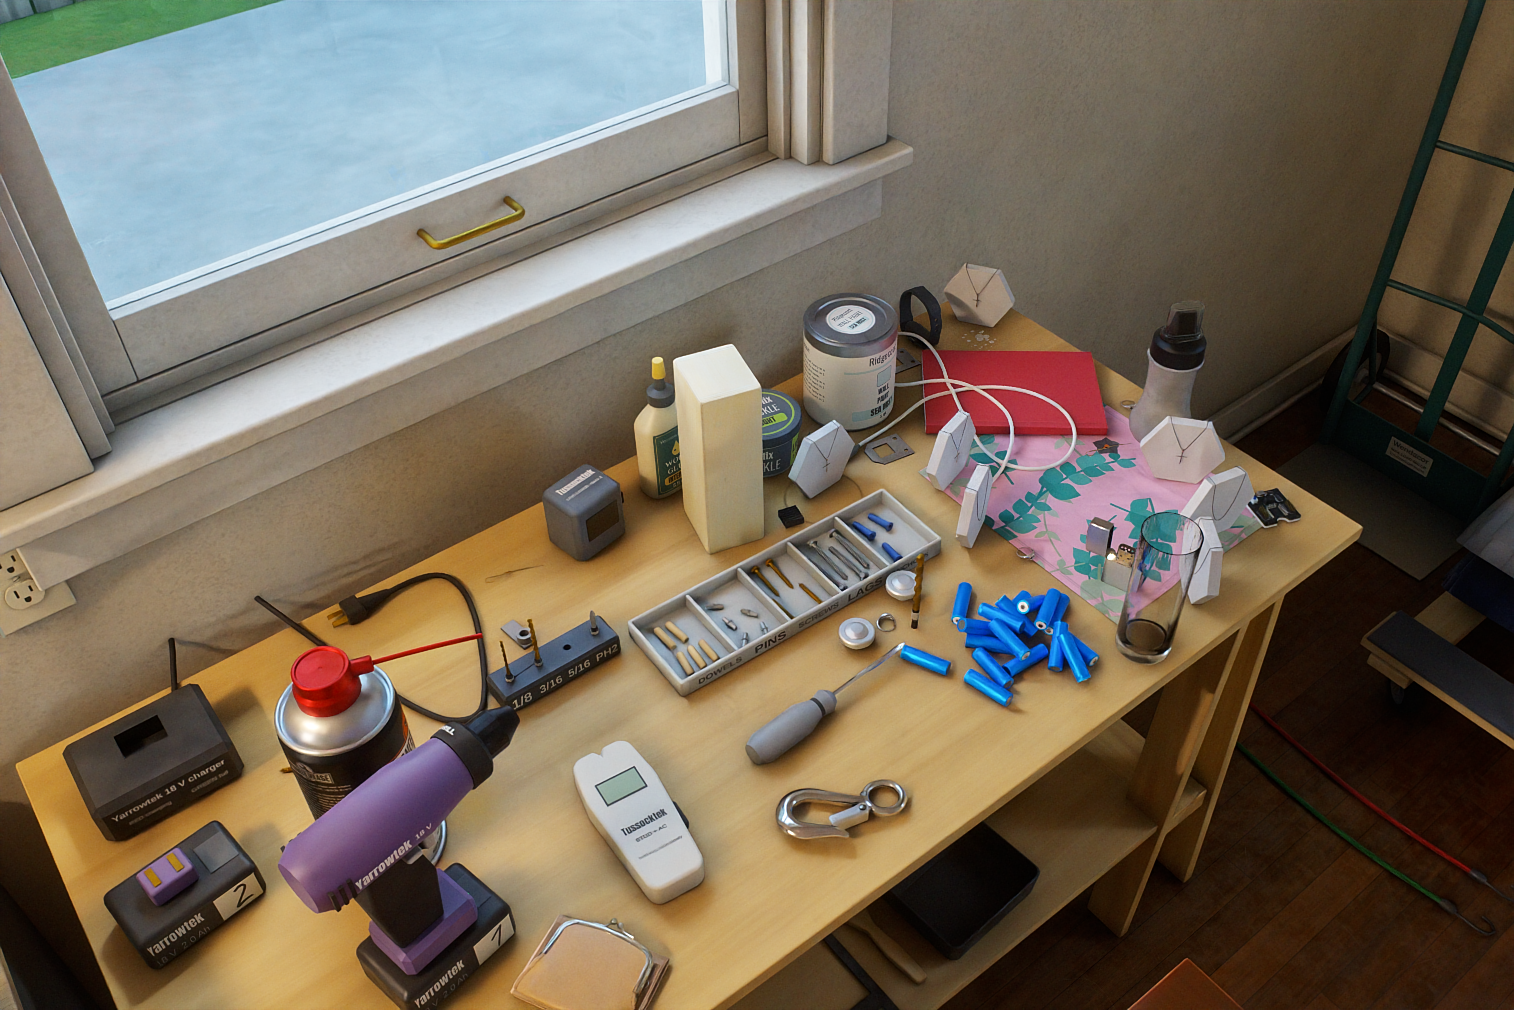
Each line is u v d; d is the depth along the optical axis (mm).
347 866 886
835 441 1440
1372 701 2186
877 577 1350
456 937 1030
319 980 1058
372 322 1315
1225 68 1959
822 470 1452
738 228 1448
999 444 1525
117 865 1139
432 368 1331
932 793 1179
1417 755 2104
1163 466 1463
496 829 1160
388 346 1284
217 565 1314
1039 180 1821
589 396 1510
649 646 1284
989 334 1686
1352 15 2106
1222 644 1490
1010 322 1704
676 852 1108
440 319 1316
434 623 1341
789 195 1479
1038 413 1541
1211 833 2009
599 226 1438
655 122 1434
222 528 1293
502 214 1375
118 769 1154
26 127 1041
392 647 1318
